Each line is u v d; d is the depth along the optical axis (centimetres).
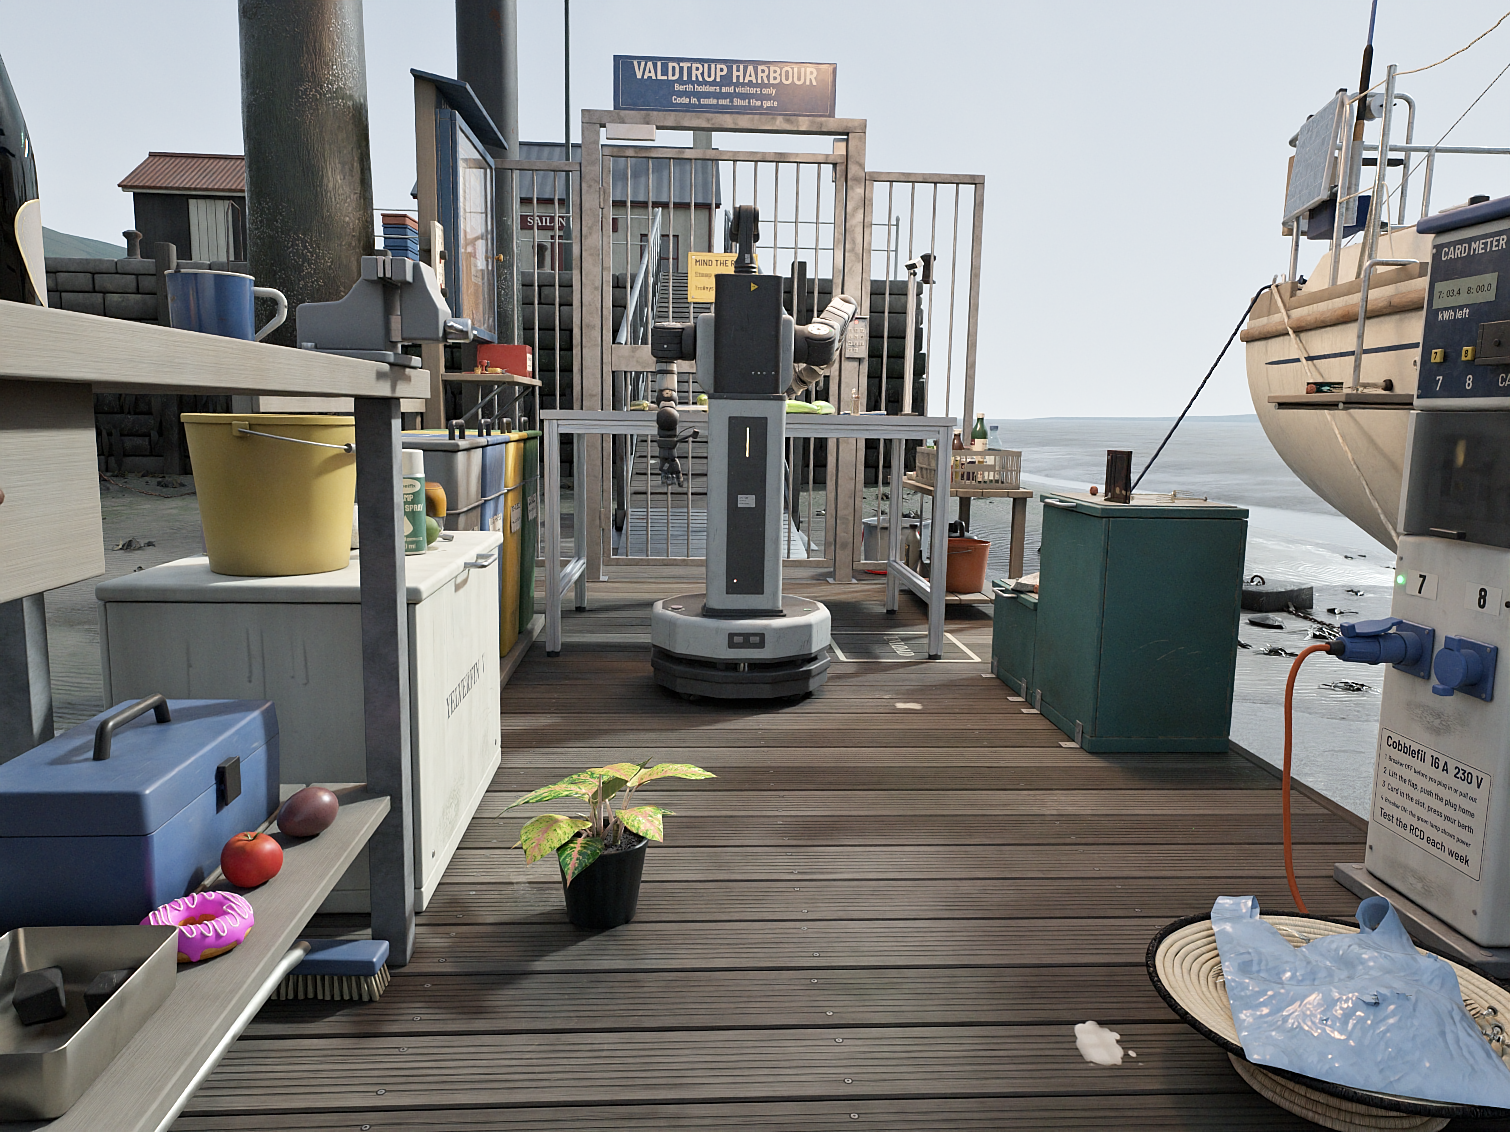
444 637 183.5
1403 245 317.0
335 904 169.6
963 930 168.2
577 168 480.4
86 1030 83.6
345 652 163.9
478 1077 129.4
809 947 161.9
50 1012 94.0
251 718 134.8
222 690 163.7
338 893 169.4
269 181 361.0
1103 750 258.4
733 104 481.1
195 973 102.4
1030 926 170.0
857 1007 145.9
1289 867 172.5
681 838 202.5
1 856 107.8
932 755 254.4
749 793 227.0
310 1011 142.9
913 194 491.9
